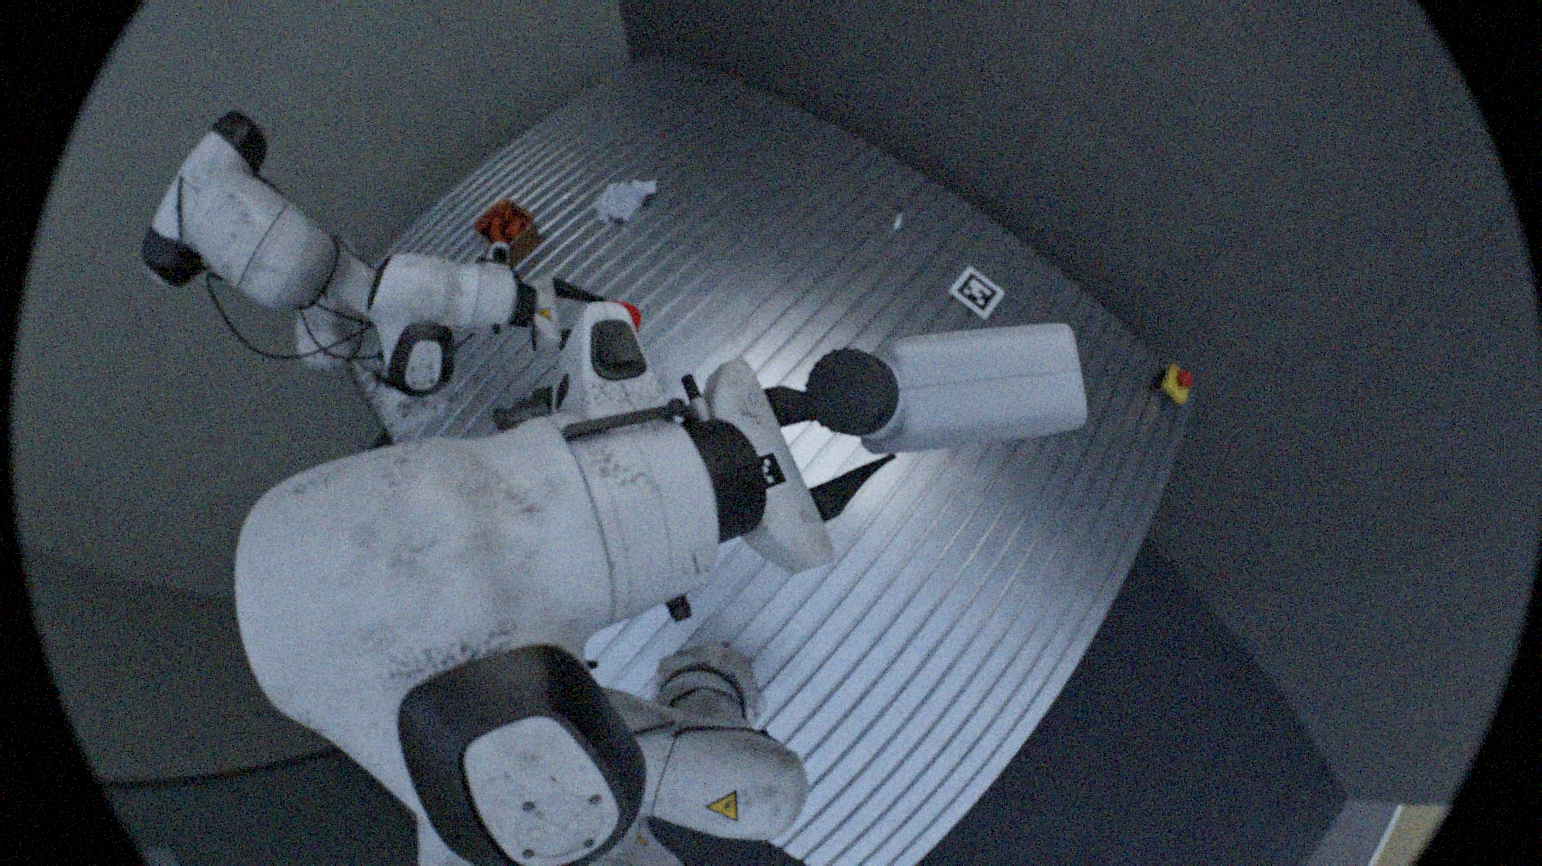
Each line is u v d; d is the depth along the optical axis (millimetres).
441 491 112
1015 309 895
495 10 926
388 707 88
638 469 155
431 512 107
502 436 148
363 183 999
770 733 648
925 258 925
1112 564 747
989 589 724
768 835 300
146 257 127
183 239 165
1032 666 686
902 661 687
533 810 100
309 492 89
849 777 625
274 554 73
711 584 721
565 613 135
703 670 553
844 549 755
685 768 312
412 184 1175
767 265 906
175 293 509
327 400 1344
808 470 794
